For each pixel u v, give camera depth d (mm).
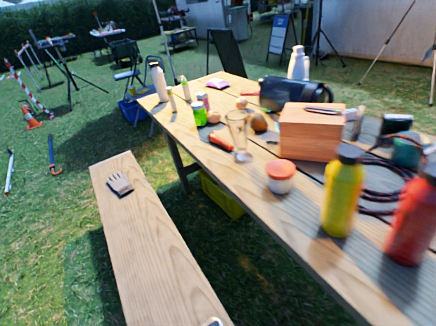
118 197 1271
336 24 3934
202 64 5092
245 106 1224
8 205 2096
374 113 2429
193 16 7779
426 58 3120
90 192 2072
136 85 4589
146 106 1510
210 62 5104
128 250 986
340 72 3514
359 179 472
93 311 1243
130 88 2543
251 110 1232
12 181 2413
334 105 822
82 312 1247
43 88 5493
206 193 1816
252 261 1335
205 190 1802
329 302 1114
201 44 7137
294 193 719
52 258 1559
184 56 6102
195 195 1842
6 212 2021
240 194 750
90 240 1634
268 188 752
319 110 792
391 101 2551
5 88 6208
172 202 1790
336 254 546
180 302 787
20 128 3624
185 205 1756
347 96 2837
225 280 1271
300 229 614
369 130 927
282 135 815
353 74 3373
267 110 1177
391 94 2709
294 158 852
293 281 1214
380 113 2411
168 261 917
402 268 500
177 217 1686
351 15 3678
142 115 3164
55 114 3912
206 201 1771
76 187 2163
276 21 4151
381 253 532
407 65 3341
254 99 1342
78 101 4284
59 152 2780
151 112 1416
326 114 780
